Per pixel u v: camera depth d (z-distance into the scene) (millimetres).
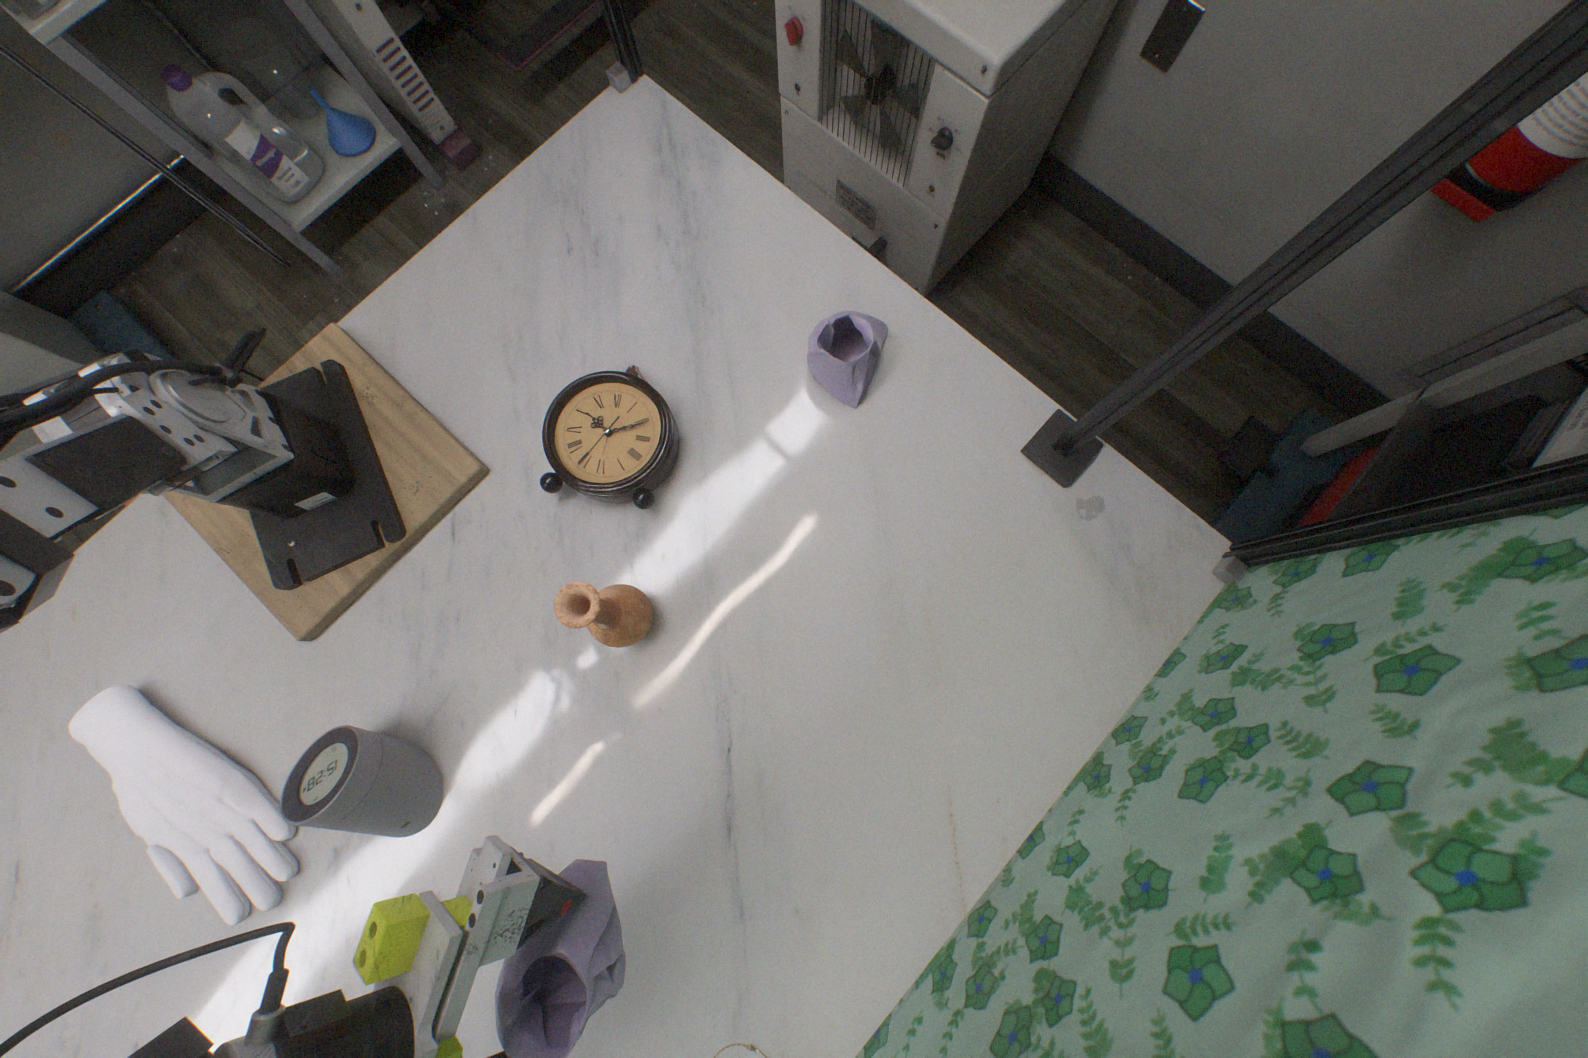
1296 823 304
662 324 595
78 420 364
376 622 541
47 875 502
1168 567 548
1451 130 215
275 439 462
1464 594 322
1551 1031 181
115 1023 482
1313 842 289
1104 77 1219
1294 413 1415
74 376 387
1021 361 1442
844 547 552
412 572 549
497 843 301
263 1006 236
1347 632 373
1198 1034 267
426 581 548
